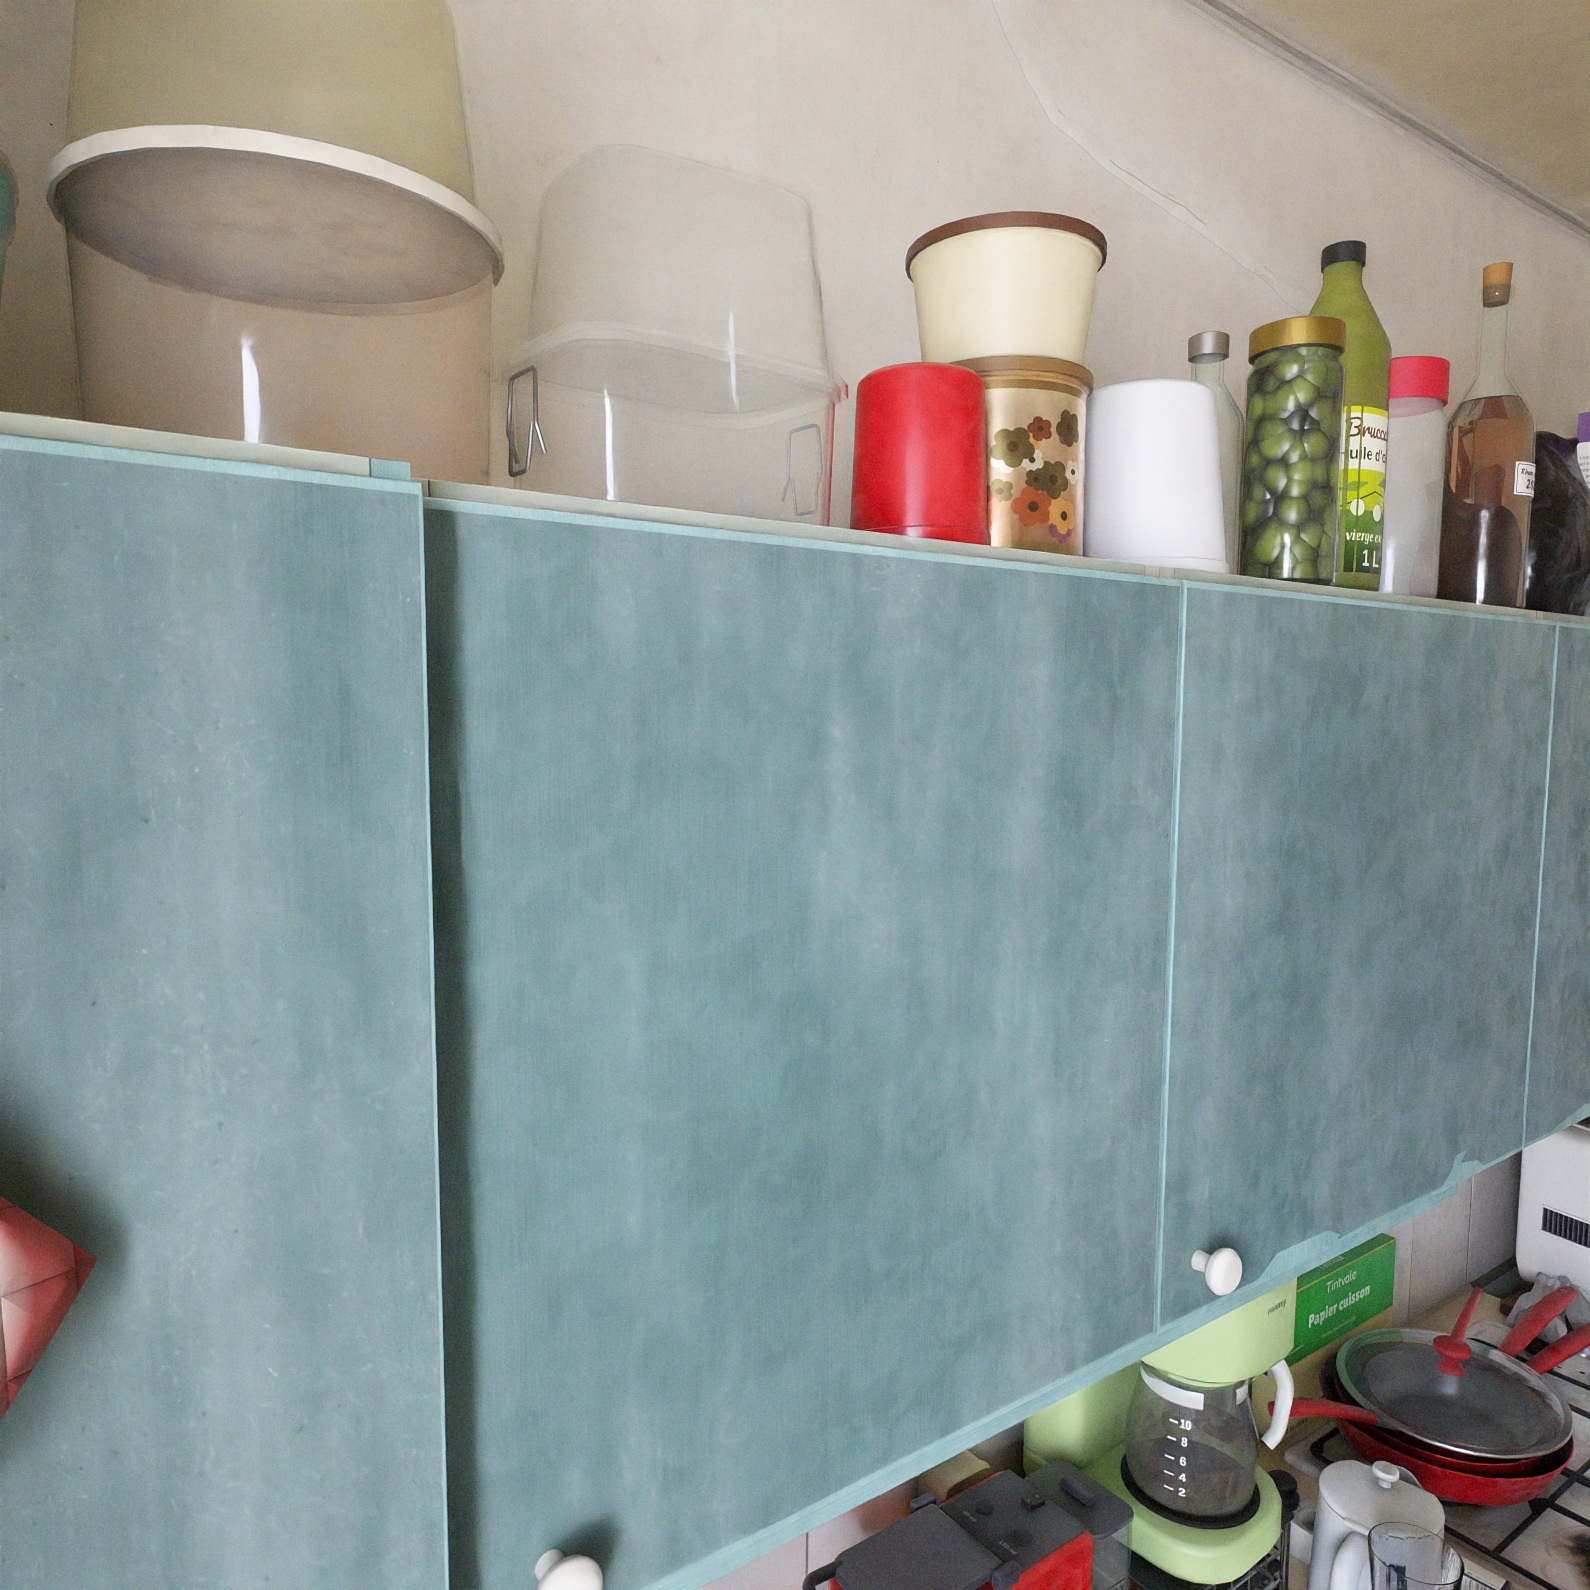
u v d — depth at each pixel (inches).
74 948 15.26
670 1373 22.83
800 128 38.54
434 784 19.11
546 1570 21.19
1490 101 58.41
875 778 24.72
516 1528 21.10
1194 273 51.32
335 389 30.62
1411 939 39.40
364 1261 17.87
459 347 32.45
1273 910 34.23
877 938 25.12
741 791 22.72
